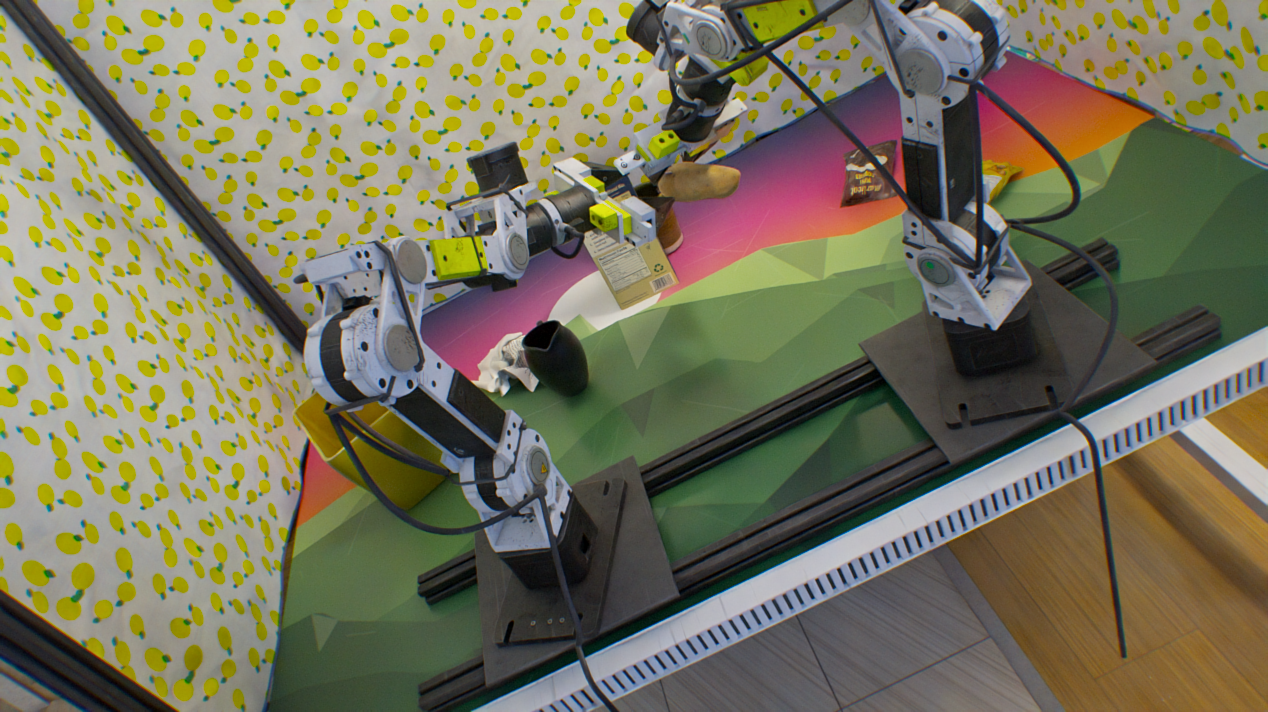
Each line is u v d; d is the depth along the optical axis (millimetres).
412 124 1487
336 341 722
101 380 1088
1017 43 1477
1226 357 872
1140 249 1027
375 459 1163
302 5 1359
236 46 1370
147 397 1157
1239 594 1422
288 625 1172
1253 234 971
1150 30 1133
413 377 765
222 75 1386
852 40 1574
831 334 1148
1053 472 880
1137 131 1191
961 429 898
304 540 1302
